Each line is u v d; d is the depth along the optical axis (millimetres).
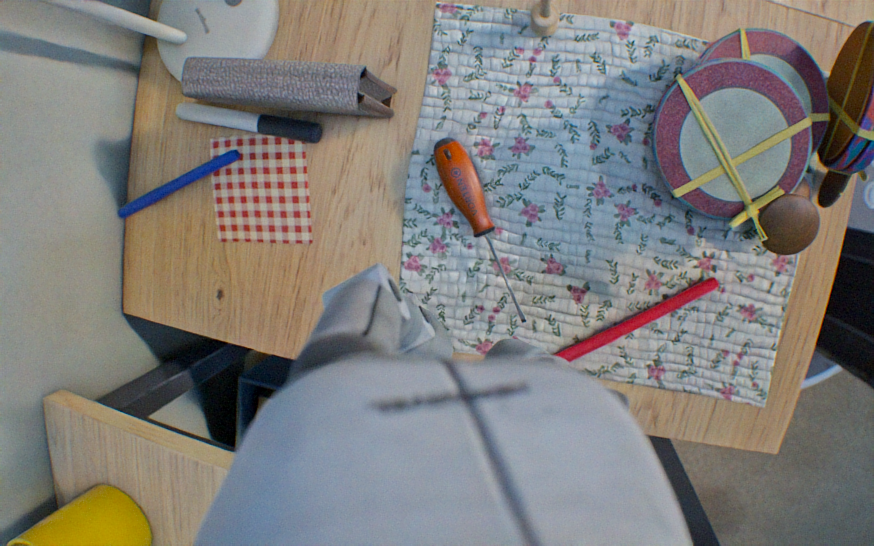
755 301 369
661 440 549
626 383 401
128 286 477
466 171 373
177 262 460
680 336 386
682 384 392
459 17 377
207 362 590
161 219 456
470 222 385
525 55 373
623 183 375
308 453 53
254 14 388
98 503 359
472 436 54
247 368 752
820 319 361
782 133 278
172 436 384
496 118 385
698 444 1136
